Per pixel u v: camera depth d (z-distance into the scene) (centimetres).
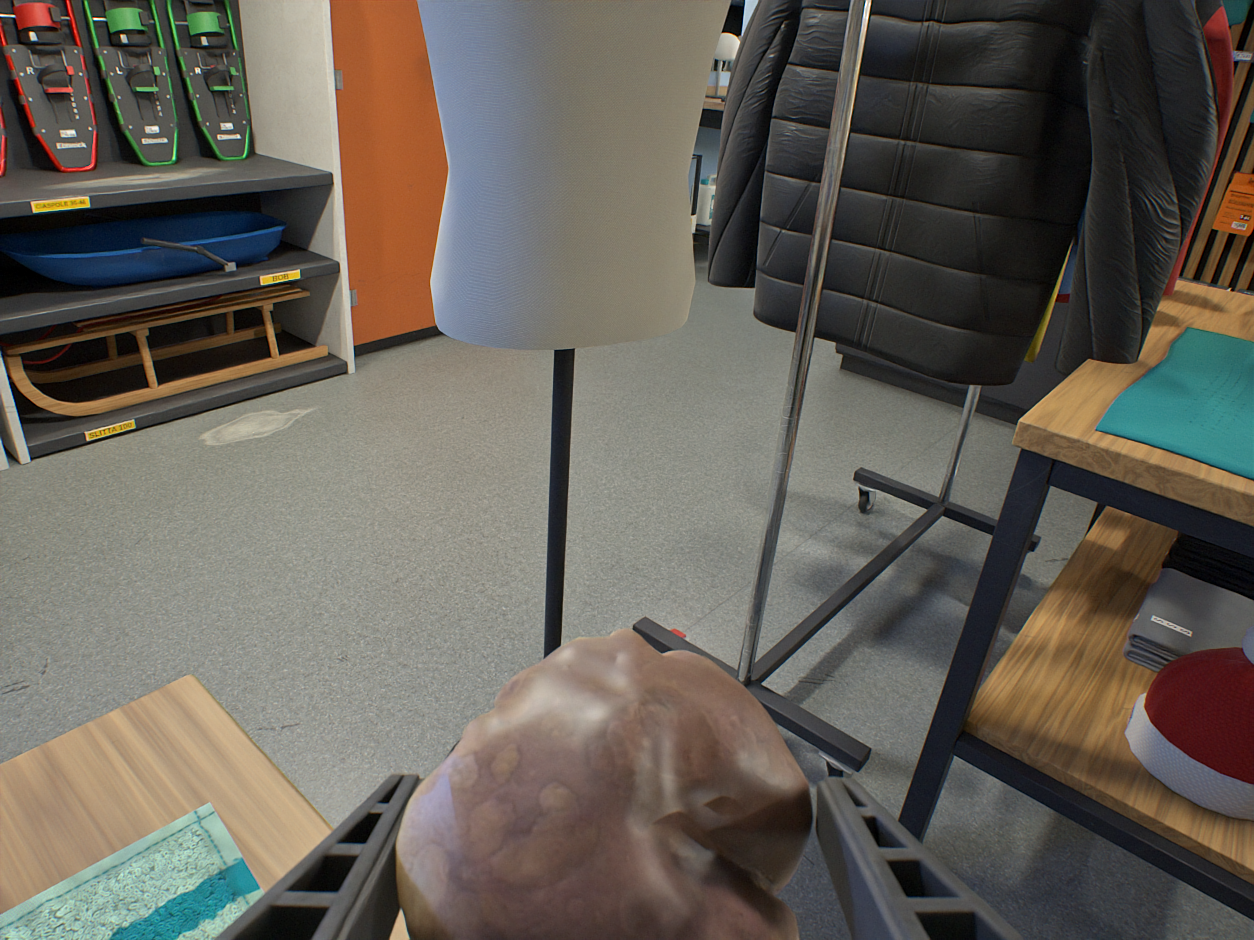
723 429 279.8
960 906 8.3
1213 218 273.9
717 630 184.2
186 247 245.2
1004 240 118.6
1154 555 162.5
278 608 180.9
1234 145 264.1
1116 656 133.3
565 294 90.5
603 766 9.7
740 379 322.4
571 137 84.1
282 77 274.0
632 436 270.5
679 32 84.1
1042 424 96.2
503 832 9.1
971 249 120.3
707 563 207.6
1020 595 203.1
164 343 300.2
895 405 309.0
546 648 127.3
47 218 258.2
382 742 149.1
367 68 275.7
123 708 35.4
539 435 266.7
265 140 293.4
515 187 86.1
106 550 195.5
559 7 77.6
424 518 217.9
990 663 179.3
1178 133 105.5
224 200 298.6
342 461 242.8
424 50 289.3
